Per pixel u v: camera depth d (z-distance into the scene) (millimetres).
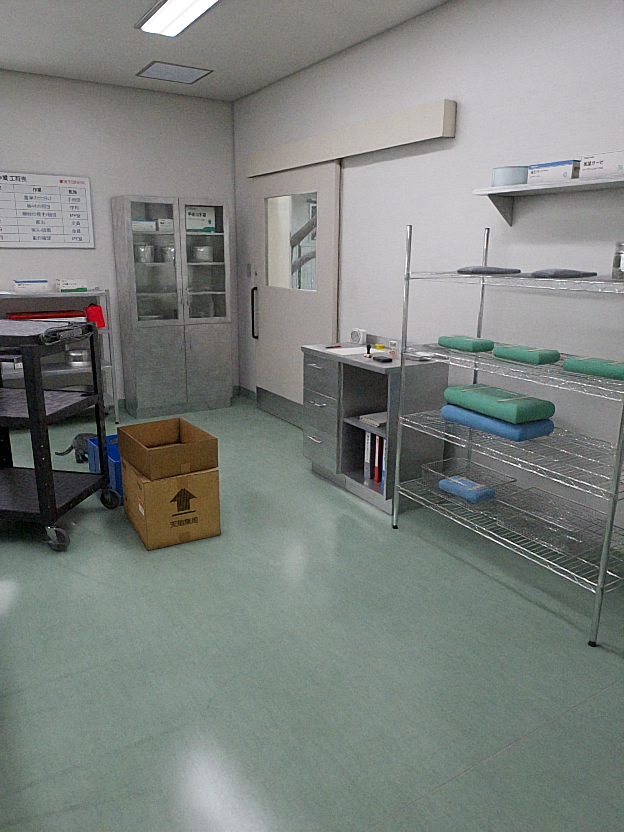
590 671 2167
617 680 2123
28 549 3008
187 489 3025
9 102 4619
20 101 4655
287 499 3639
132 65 4425
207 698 2021
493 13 3023
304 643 2308
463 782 1709
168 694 2037
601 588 2239
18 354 2799
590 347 2806
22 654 2231
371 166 3970
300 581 2739
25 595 2610
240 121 5428
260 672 2147
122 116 5051
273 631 2379
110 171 5097
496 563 2913
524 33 2890
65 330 2970
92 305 5260
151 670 2153
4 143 4661
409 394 3299
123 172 5152
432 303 3651
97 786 1687
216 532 3161
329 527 3276
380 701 2014
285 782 1705
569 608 2550
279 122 4869
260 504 3564
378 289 4071
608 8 2539
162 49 4064
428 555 2984
